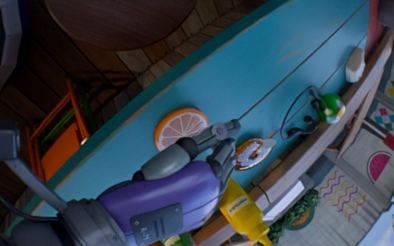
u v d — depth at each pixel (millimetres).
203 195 143
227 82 248
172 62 1065
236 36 216
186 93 224
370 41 492
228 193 351
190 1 357
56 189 195
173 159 143
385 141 1979
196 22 1136
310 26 273
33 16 633
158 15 344
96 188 229
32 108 864
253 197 458
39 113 904
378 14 425
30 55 725
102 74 1030
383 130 3253
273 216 1657
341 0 281
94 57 939
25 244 59
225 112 278
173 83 209
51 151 741
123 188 123
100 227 95
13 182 969
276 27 237
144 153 241
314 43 305
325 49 337
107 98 1112
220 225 448
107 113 1050
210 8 1124
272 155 463
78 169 199
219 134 173
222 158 168
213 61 218
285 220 4295
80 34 286
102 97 1091
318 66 356
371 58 515
